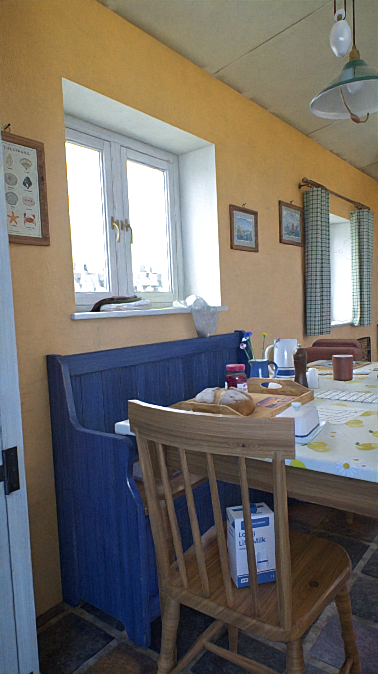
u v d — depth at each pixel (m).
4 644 1.023
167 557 1.068
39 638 1.533
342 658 1.391
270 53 2.360
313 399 1.503
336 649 1.428
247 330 2.784
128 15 1.935
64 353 1.724
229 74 2.482
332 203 3.871
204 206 2.563
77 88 1.796
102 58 1.857
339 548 1.173
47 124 1.656
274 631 0.899
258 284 2.885
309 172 3.489
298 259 3.349
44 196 1.626
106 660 1.424
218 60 2.344
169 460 1.300
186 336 2.310
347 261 4.329
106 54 1.873
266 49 2.321
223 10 1.999
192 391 2.315
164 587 1.066
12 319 1.030
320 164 3.657
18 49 1.562
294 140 3.276
